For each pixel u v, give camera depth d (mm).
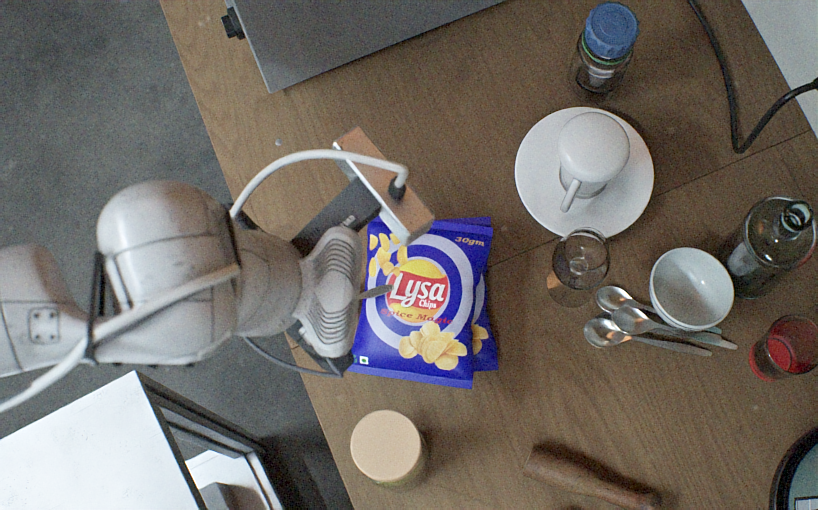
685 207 1155
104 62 2219
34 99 2205
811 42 1096
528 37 1214
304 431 2004
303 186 1178
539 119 1187
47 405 2035
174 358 597
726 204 1154
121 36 2233
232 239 640
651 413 1099
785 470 1057
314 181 1179
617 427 1097
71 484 1184
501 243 1152
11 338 566
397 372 1069
